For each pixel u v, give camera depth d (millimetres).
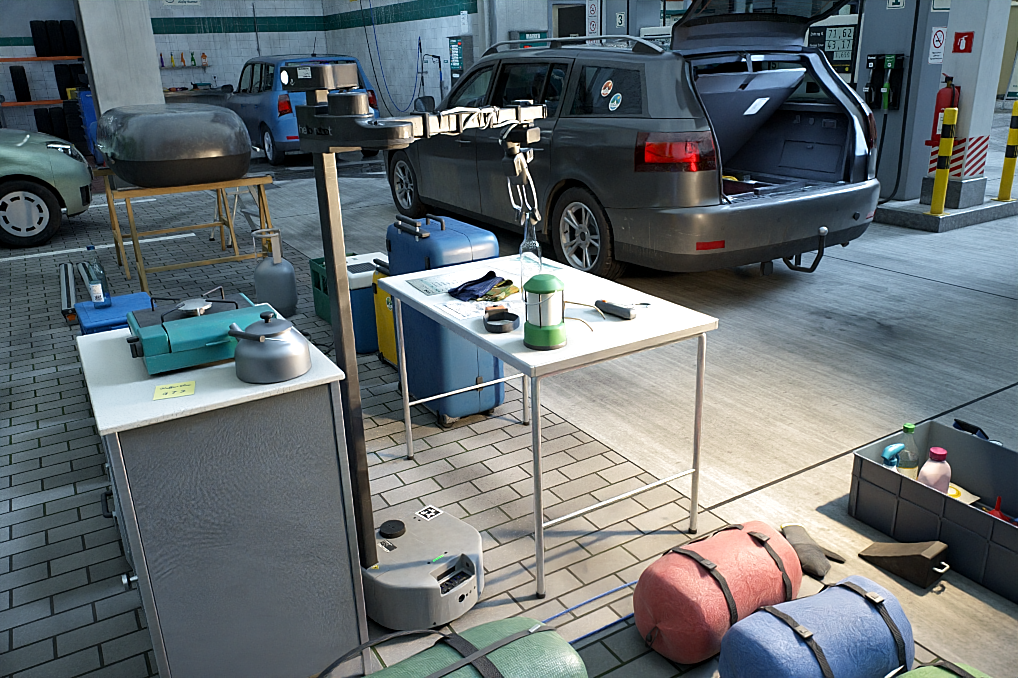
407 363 3417
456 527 2260
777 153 5336
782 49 4883
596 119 4679
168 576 1620
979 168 6378
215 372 1709
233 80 16348
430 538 2213
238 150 4662
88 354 1842
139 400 1581
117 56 9163
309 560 1778
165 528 1589
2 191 6515
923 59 6361
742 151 5566
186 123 4487
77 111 13194
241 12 16083
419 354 3277
